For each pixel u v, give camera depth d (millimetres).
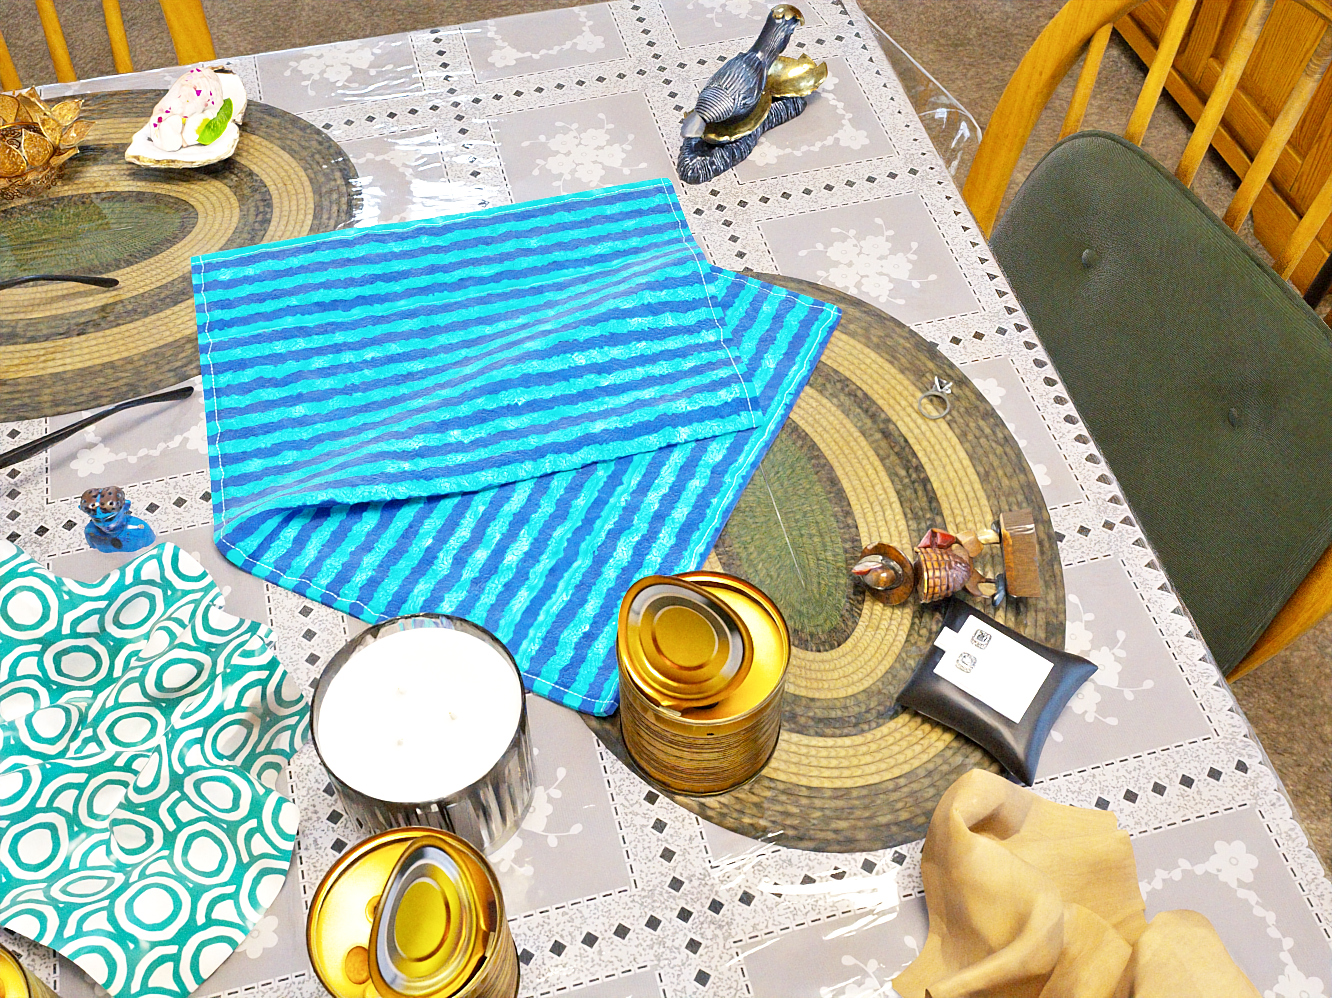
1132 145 1014
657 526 831
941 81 2276
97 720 743
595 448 853
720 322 915
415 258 966
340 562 818
